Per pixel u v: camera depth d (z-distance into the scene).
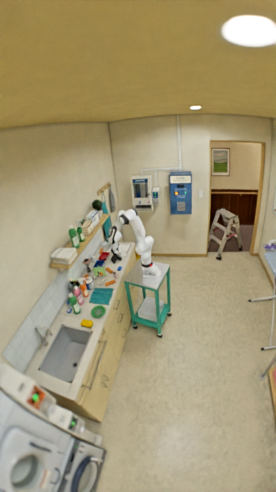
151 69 0.578
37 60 0.319
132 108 1.676
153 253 3.906
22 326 1.196
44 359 1.235
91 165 2.492
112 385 1.758
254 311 2.422
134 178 3.126
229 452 0.945
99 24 0.245
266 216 3.124
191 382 1.725
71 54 0.349
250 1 0.153
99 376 1.417
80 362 1.249
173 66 0.553
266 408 1.233
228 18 0.224
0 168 1.054
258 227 3.299
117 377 1.848
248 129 2.654
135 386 1.745
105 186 2.952
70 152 1.966
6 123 0.895
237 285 2.939
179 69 0.588
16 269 1.221
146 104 1.501
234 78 0.660
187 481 0.759
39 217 1.513
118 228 2.112
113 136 3.079
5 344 0.991
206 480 0.732
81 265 2.226
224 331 2.247
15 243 1.227
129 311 2.449
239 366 1.773
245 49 0.354
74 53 0.349
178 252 3.804
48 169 1.611
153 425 1.339
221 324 2.353
